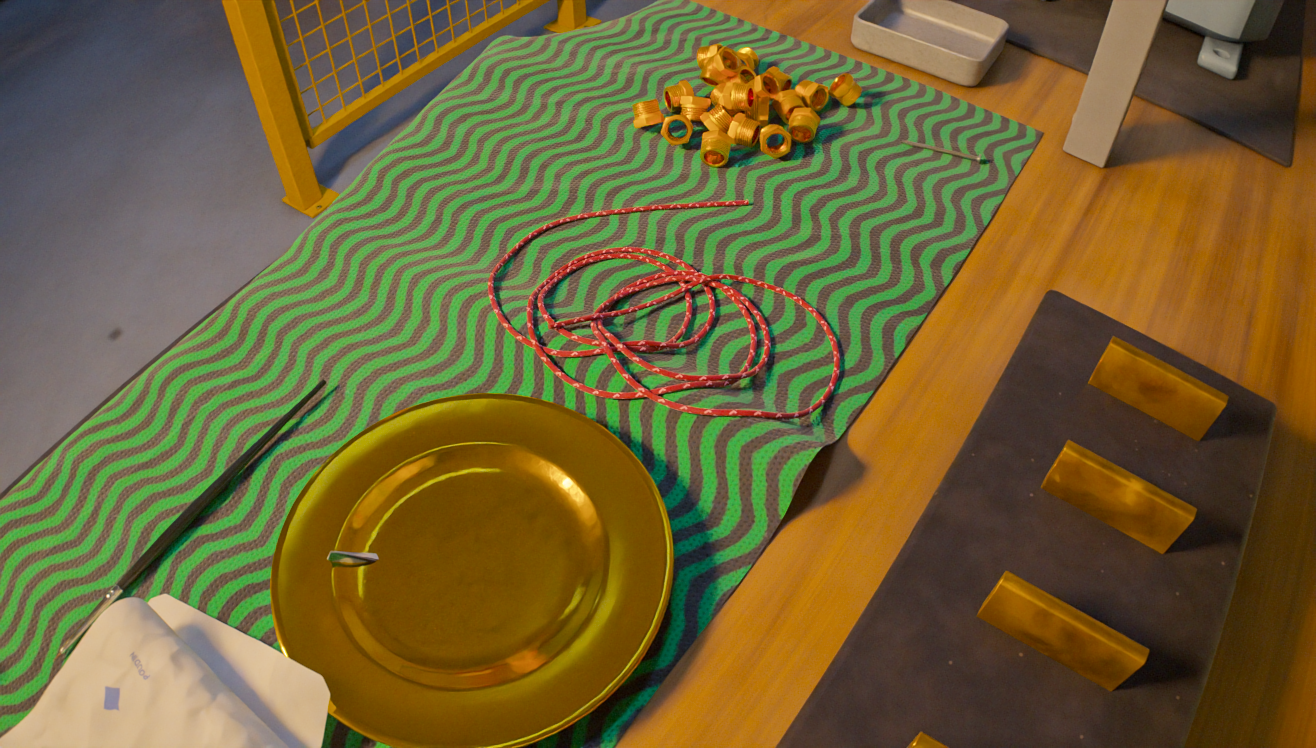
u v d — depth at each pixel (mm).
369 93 1629
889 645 276
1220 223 496
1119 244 479
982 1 661
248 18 1282
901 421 400
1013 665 270
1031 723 257
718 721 315
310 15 2130
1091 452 292
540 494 366
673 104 541
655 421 387
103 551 354
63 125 1869
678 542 361
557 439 377
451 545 351
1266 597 337
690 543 361
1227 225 495
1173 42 639
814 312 437
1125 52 463
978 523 303
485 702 305
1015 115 560
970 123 550
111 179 1710
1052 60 610
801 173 512
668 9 638
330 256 468
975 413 403
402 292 449
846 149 527
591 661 315
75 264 1540
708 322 432
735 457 371
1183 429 326
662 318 438
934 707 262
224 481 371
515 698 306
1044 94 579
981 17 606
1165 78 599
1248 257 476
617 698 320
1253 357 425
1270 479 376
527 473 371
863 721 260
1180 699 258
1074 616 253
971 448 324
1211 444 323
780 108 536
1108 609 281
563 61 591
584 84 573
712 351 424
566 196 498
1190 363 350
